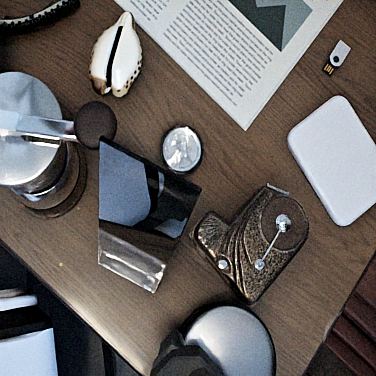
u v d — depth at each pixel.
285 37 0.594
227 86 0.580
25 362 0.625
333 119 0.573
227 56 0.585
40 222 0.545
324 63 0.595
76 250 0.543
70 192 0.516
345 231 0.567
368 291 0.720
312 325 0.548
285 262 0.516
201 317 0.472
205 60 0.582
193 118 0.574
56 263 0.540
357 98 0.592
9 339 0.614
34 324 0.647
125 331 0.534
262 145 0.575
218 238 0.515
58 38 0.577
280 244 0.520
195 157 0.563
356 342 0.904
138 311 0.538
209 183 0.564
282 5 0.600
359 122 0.575
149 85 0.576
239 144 0.573
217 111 0.577
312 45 0.598
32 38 0.575
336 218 0.557
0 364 0.595
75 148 0.520
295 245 0.521
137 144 0.565
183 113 0.574
